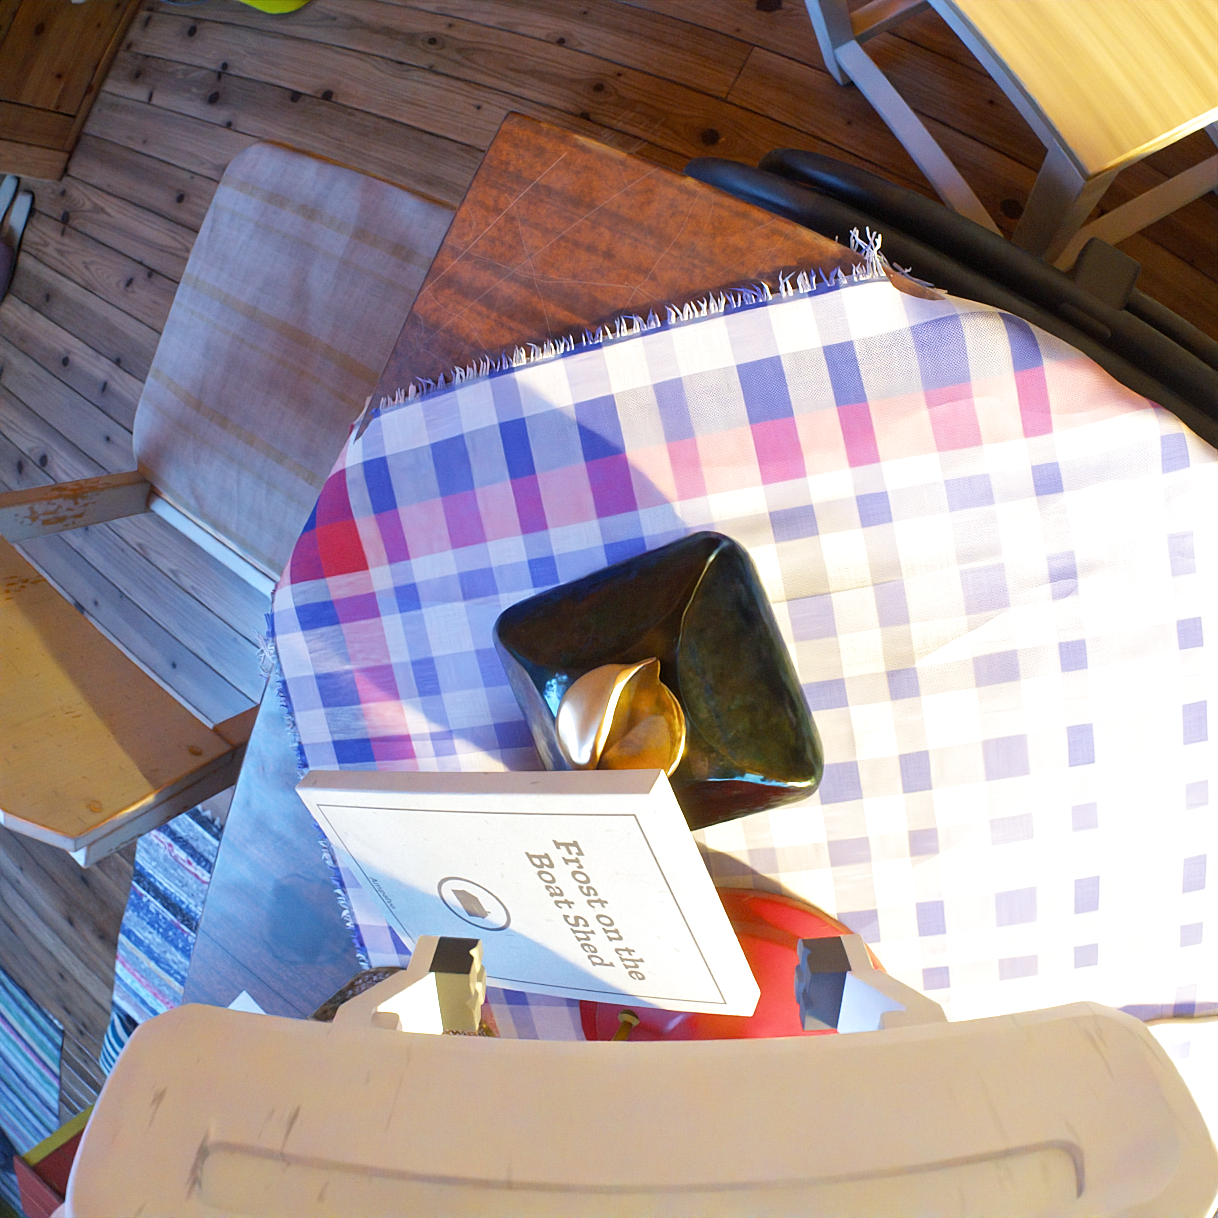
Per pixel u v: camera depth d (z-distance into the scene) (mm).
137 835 545
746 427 374
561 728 347
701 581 350
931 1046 146
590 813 326
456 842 370
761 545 380
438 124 1164
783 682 360
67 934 1803
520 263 393
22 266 1499
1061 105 406
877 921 390
